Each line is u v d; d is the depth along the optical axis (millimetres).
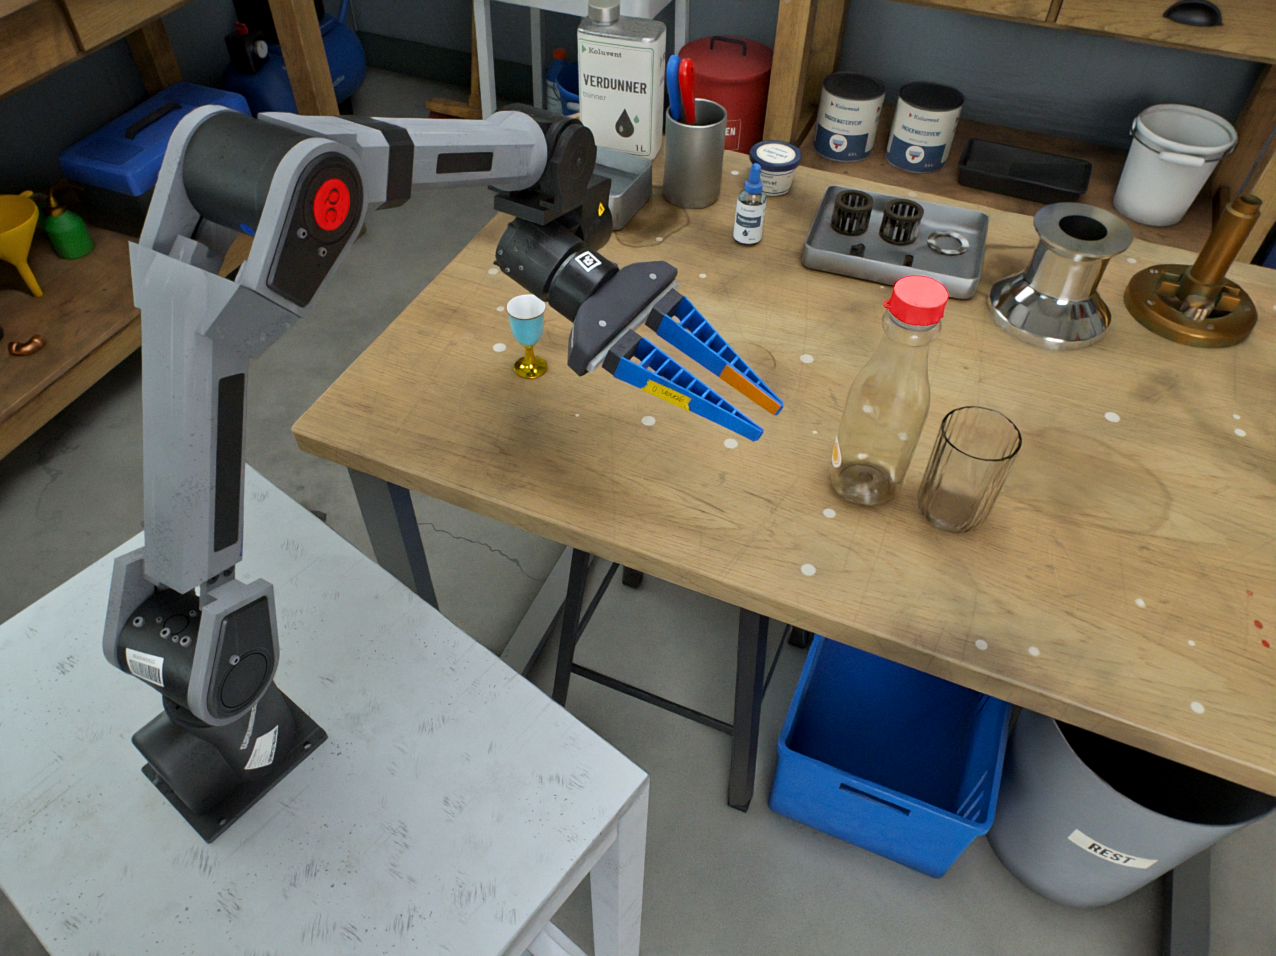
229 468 504
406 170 544
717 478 868
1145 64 2295
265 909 583
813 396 945
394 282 2402
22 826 618
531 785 639
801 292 1063
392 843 612
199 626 546
